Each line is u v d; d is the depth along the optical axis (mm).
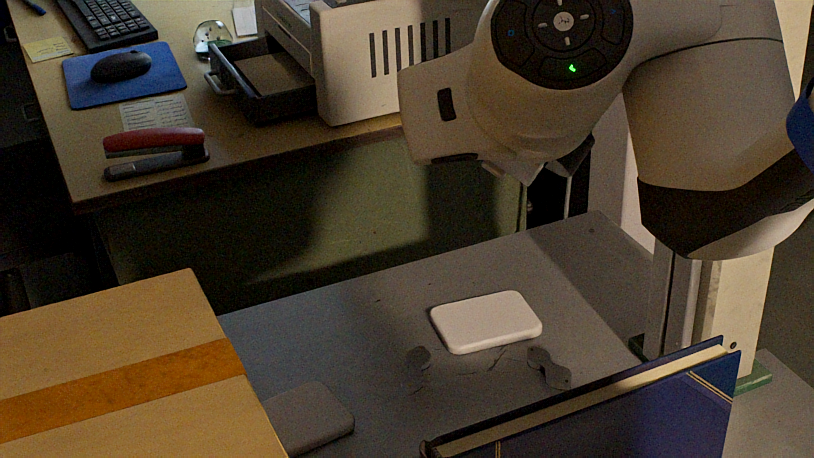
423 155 676
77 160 1506
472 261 1240
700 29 546
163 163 1468
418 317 1151
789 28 823
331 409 1011
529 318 1121
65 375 773
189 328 818
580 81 523
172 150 1464
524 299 1171
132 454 698
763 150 495
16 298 2152
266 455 694
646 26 528
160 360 785
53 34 1960
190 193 1503
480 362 1080
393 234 1687
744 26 553
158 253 1528
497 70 543
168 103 1658
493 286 1195
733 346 987
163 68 1774
